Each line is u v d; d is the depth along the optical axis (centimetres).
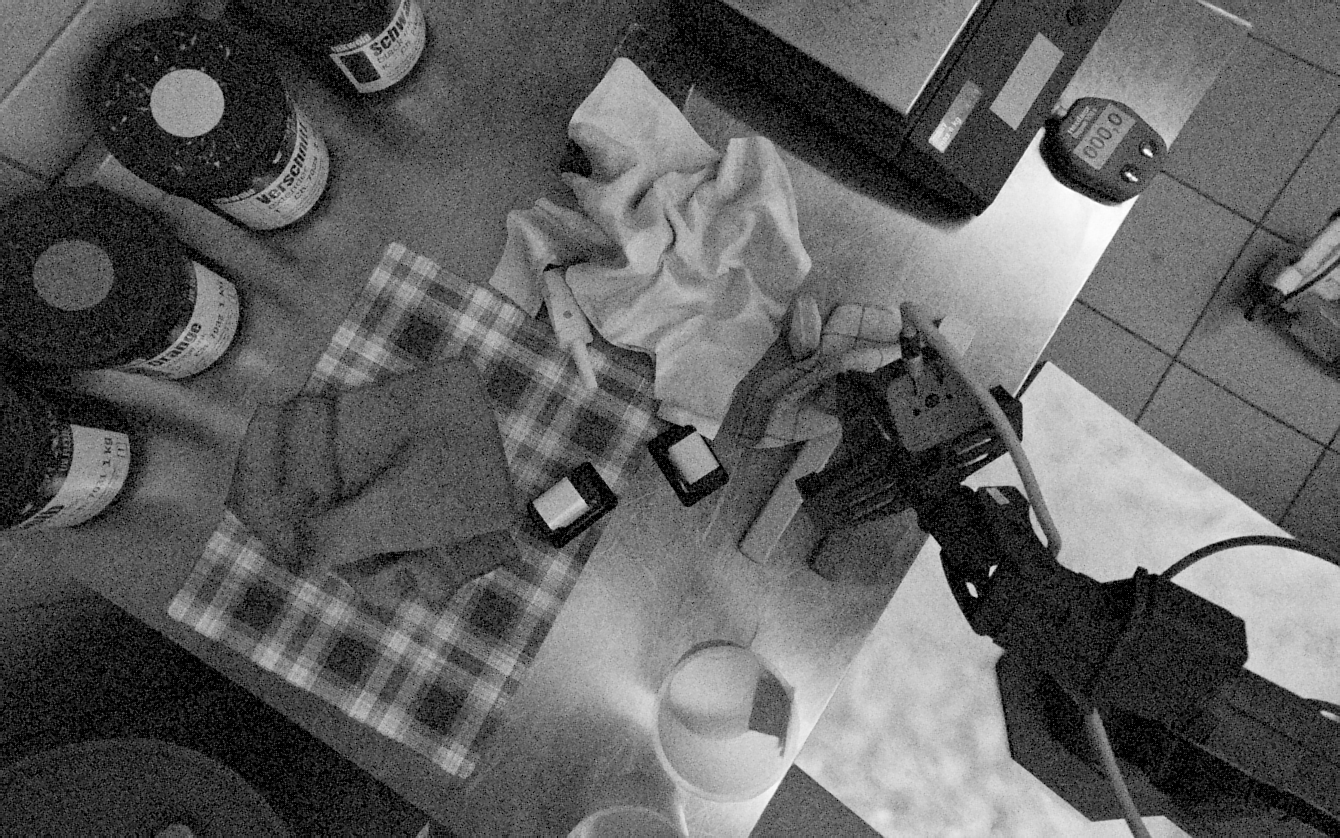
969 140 69.8
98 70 62.3
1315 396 163.7
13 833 80.7
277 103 62.3
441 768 68.6
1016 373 72.5
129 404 71.7
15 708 105.3
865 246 73.6
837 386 62.5
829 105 70.9
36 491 60.6
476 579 70.0
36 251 61.1
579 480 62.3
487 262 73.2
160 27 62.7
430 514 66.8
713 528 70.9
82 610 103.7
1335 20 171.7
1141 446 87.5
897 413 47.8
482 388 71.4
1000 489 52.6
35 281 60.8
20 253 61.1
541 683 69.4
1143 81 75.4
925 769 83.8
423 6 75.7
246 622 69.5
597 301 69.5
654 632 69.9
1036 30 70.8
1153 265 166.3
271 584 69.9
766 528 69.5
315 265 73.1
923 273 73.4
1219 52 75.7
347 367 71.9
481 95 74.9
